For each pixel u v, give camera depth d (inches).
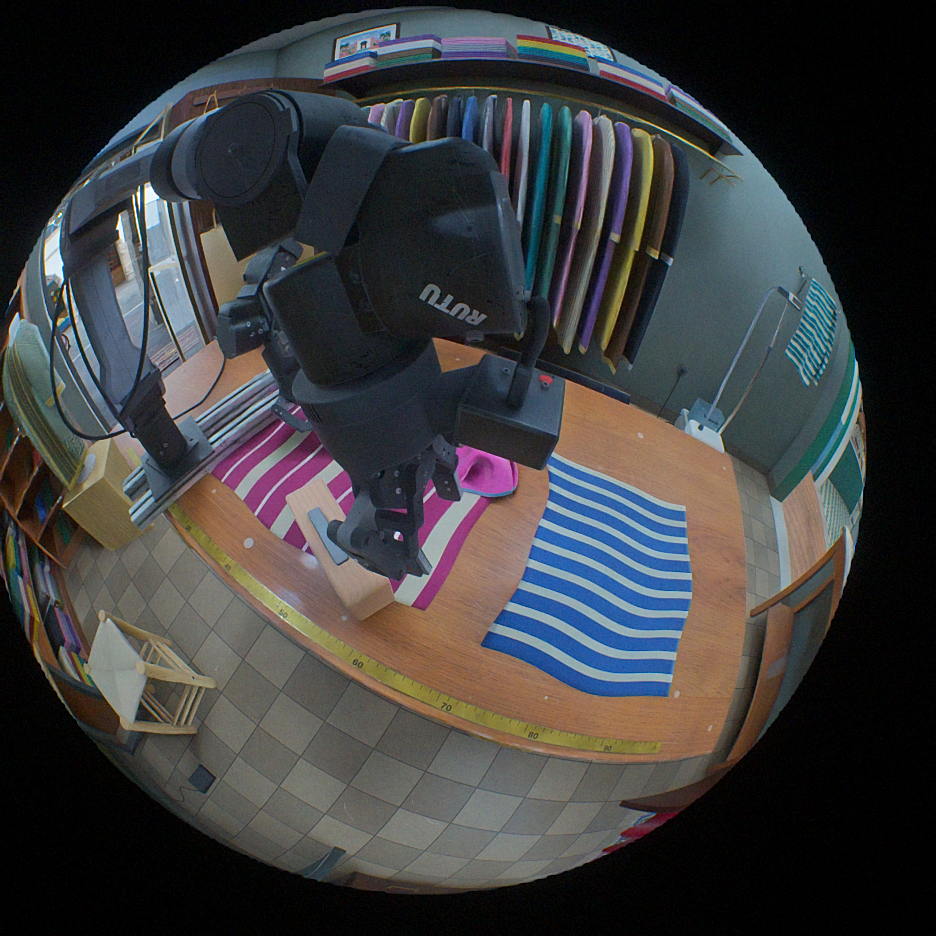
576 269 48.39
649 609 11.54
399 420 5.49
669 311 53.92
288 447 17.94
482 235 2.86
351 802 22.09
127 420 10.85
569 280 54.34
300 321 4.39
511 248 3.27
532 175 44.84
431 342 5.63
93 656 16.39
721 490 15.96
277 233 3.41
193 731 24.01
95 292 6.40
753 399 50.72
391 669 10.55
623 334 49.67
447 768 27.07
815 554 35.03
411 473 7.10
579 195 34.55
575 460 17.69
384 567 6.81
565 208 44.48
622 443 18.69
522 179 37.65
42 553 28.06
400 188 2.86
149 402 12.23
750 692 20.84
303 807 19.90
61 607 25.00
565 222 44.90
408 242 3.19
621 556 13.58
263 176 2.65
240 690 32.11
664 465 17.49
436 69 28.57
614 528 14.66
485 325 3.86
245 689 32.41
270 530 14.39
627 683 9.30
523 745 8.18
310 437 18.48
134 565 42.02
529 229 48.84
